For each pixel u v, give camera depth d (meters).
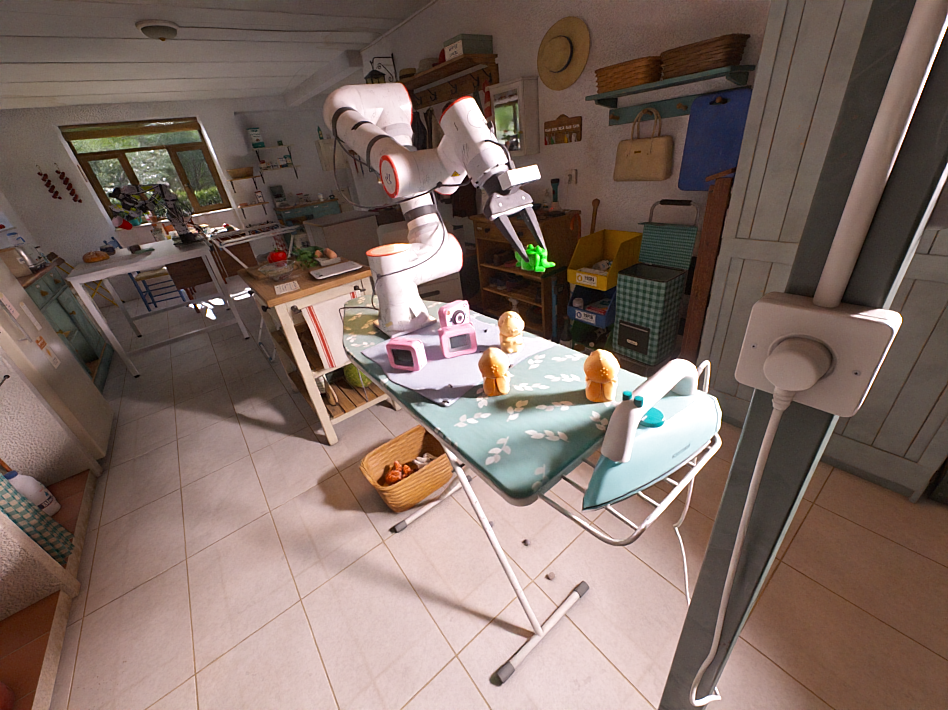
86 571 1.545
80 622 1.362
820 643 1.047
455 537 1.470
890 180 0.253
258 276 1.918
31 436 1.841
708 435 0.576
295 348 1.756
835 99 1.122
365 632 1.215
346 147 6.437
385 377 0.861
